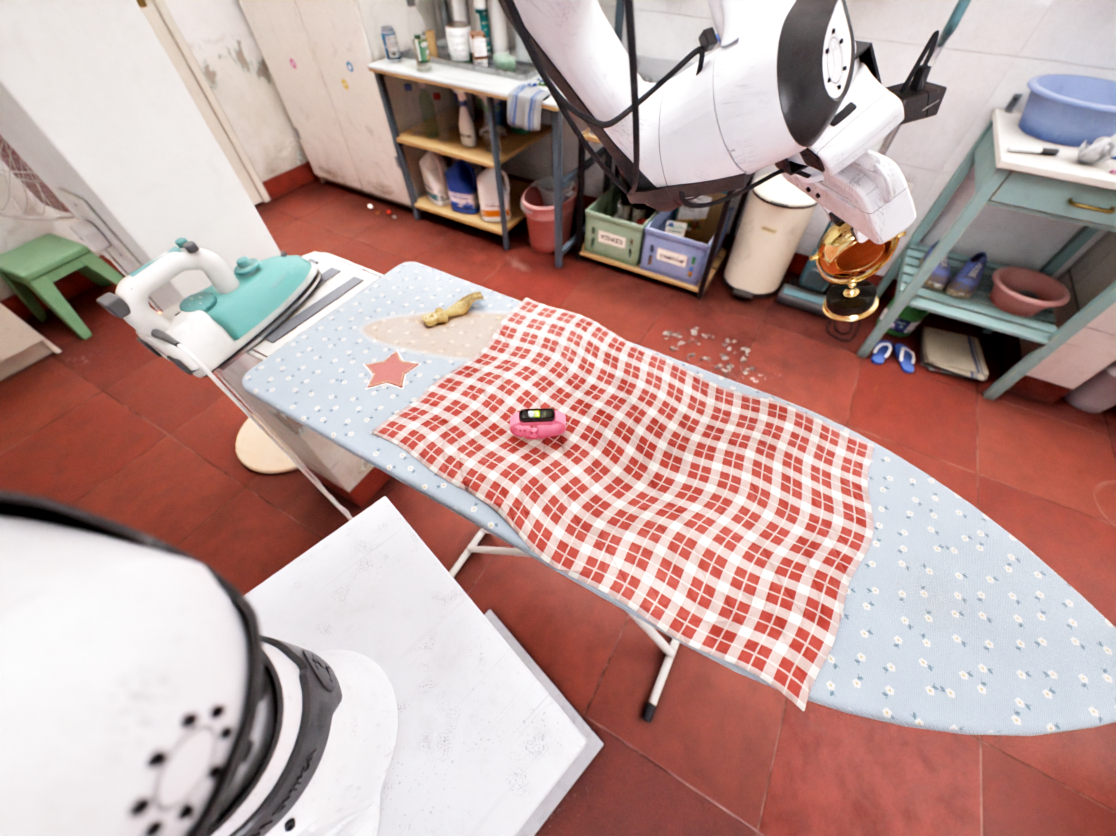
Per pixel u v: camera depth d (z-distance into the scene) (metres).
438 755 0.367
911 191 1.816
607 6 1.889
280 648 0.290
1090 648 0.428
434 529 1.407
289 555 1.352
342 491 1.410
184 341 0.614
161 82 0.637
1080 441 1.641
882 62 1.600
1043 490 1.512
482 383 0.635
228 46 2.253
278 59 2.294
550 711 0.386
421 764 0.363
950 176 1.725
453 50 1.954
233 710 0.117
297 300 0.742
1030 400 1.764
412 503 1.463
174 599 0.109
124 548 0.114
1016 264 1.813
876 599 0.455
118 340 1.937
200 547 1.365
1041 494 1.502
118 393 1.749
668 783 1.026
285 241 2.440
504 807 0.347
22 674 0.081
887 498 0.527
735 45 0.312
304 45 2.150
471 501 0.520
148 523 1.412
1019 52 1.432
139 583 0.104
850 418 1.700
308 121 2.505
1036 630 0.438
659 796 1.012
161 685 0.098
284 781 0.249
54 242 1.871
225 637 0.119
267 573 1.317
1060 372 1.654
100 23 0.566
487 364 0.658
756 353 1.918
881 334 1.796
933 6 1.453
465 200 2.375
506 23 2.022
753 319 2.060
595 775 1.034
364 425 0.588
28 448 1.585
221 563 1.335
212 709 0.108
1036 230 1.710
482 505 0.517
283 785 0.249
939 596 0.457
